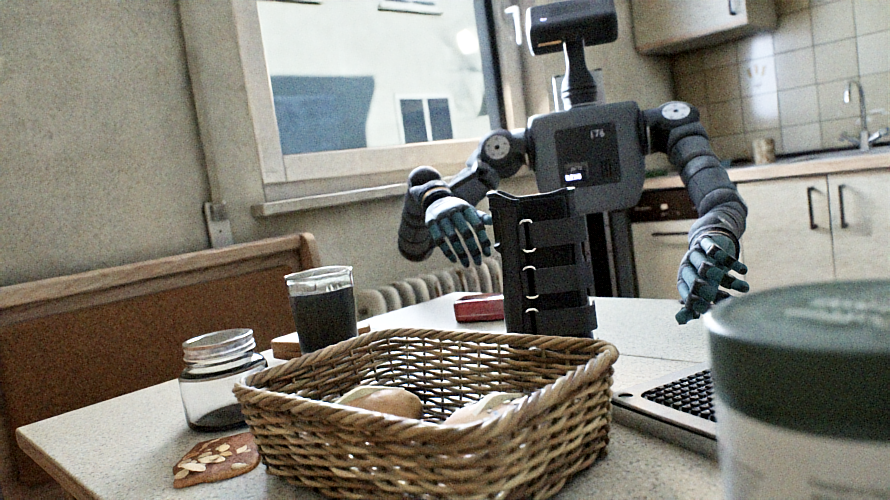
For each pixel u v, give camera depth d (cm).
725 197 114.4
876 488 19.0
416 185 118.0
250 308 147.7
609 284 155.4
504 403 48.8
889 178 204.8
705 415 49.8
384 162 197.9
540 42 134.2
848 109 259.2
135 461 63.0
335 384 62.2
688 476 45.2
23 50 126.7
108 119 137.2
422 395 64.1
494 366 58.2
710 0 259.4
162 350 133.7
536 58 242.1
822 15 260.0
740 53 284.6
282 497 50.9
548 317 65.5
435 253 200.7
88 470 62.3
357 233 180.7
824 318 22.5
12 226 124.8
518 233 65.0
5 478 116.8
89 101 134.7
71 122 132.3
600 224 154.1
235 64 157.2
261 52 170.7
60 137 130.9
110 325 127.6
